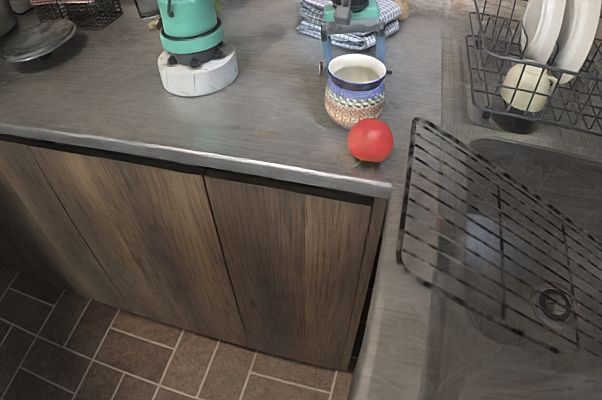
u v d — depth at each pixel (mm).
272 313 1006
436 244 490
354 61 613
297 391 1241
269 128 649
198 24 645
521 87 610
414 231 507
